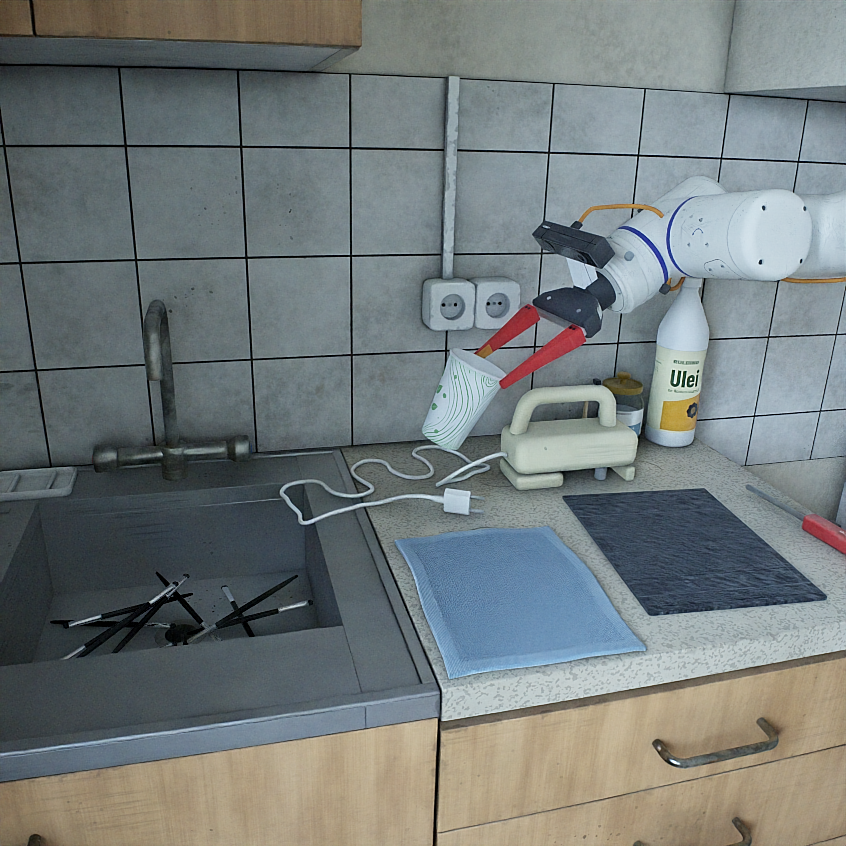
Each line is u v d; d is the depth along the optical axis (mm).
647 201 1214
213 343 1120
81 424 1112
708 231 865
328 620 920
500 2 1061
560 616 799
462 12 1053
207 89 1002
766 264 823
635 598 842
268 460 1183
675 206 941
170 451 1089
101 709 663
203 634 985
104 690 686
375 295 1156
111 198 1019
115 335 1081
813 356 1402
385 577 871
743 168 1236
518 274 1202
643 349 1305
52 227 1012
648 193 1209
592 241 894
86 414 1109
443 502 1017
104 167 1004
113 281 1056
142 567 1099
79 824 647
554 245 954
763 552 933
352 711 676
